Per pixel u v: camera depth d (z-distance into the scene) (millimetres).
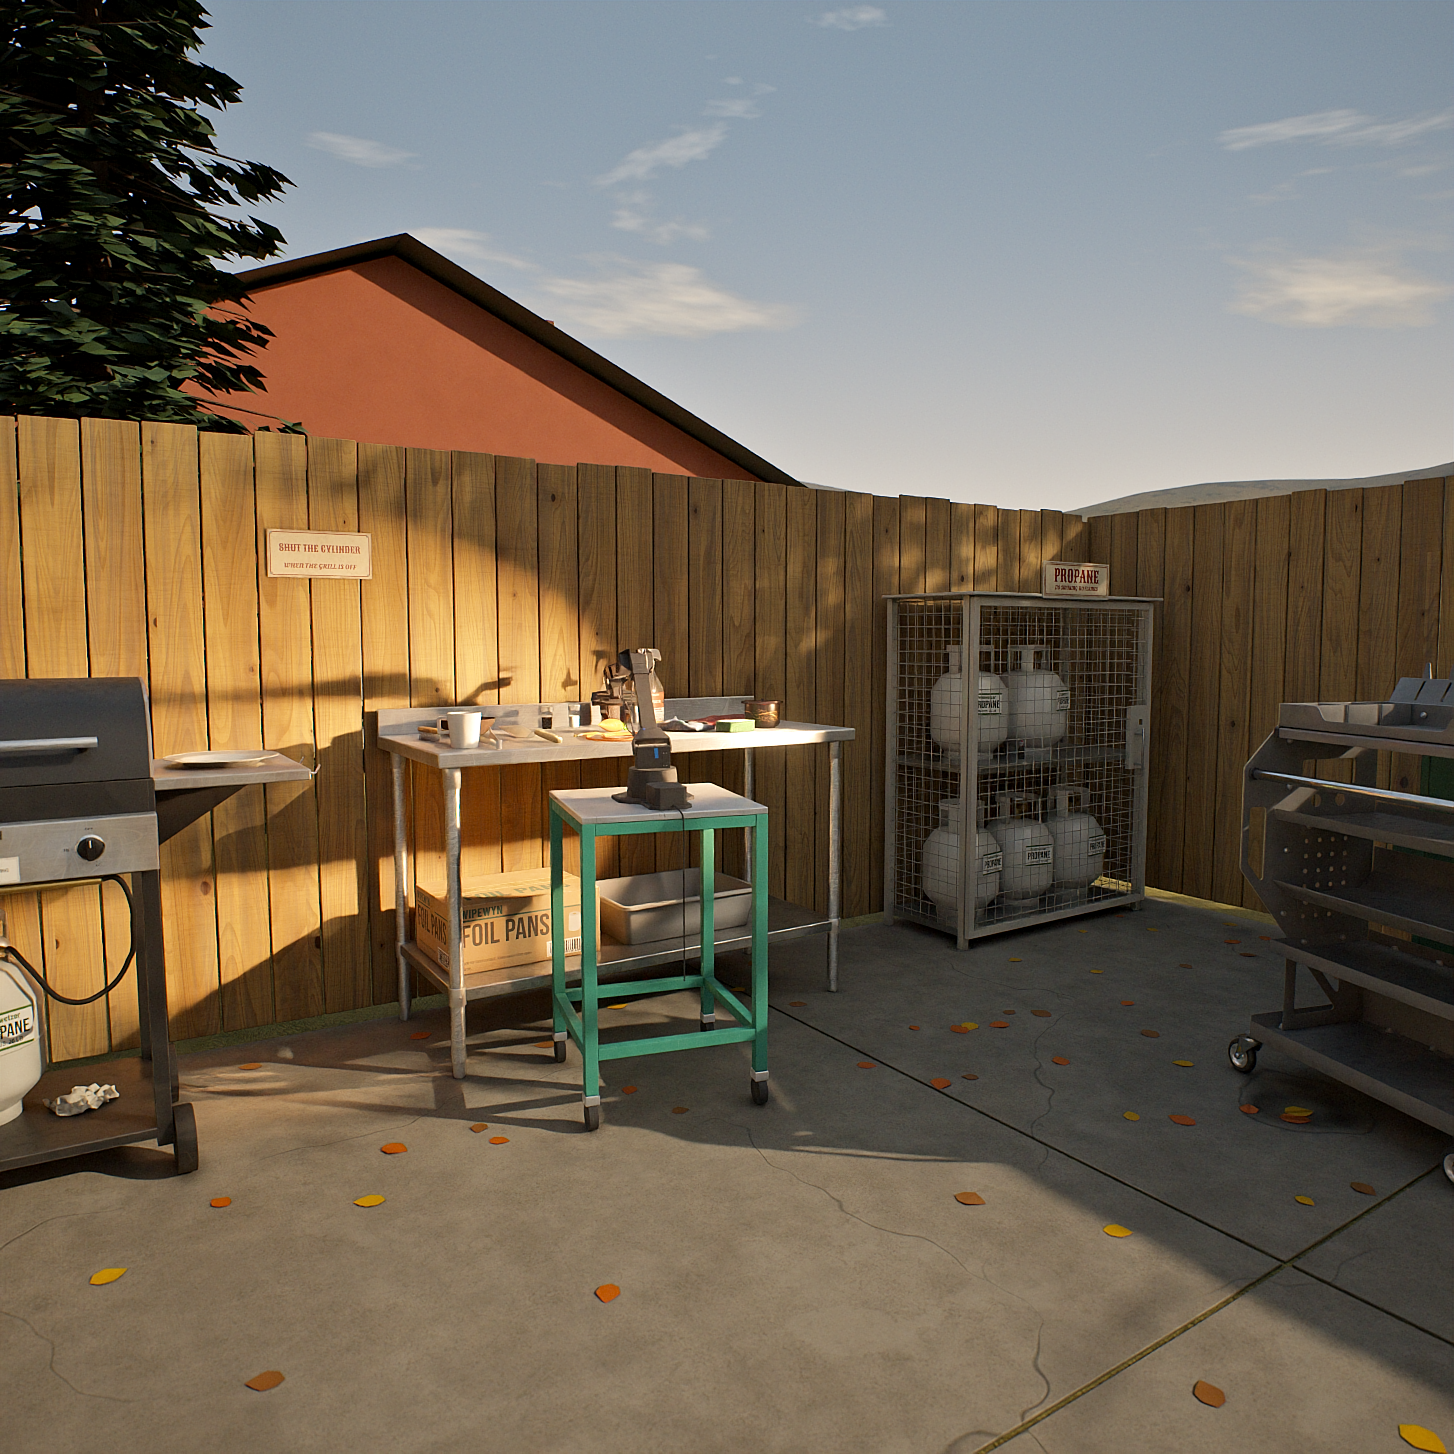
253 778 2368
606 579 3647
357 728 3215
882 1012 3366
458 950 2817
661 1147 2467
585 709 3599
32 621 2729
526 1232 2105
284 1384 1653
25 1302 1843
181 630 2929
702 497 3837
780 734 3323
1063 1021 3277
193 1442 1523
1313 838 2826
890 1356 1733
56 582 2754
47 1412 1573
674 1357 1732
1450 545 3740
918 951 4024
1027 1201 2220
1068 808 4655
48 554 2739
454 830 2791
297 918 3153
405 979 3267
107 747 2188
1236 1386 1646
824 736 3420
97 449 2785
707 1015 3095
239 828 3047
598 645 3647
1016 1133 2532
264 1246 2041
